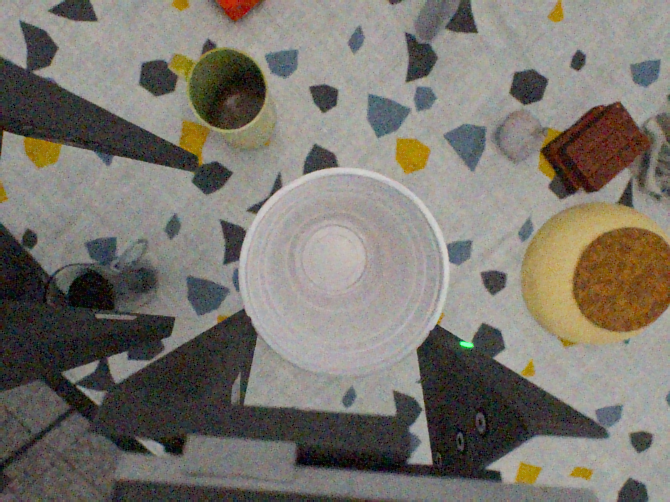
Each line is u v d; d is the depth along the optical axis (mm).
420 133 470
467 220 485
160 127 458
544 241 468
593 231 440
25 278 458
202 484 71
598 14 461
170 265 478
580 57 466
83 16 440
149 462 73
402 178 476
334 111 463
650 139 467
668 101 470
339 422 76
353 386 506
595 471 534
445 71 462
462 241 488
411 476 74
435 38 439
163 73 451
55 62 445
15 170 457
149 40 446
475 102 468
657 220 494
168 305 484
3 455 1391
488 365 118
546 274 458
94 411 500
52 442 1393
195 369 97
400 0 451
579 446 529
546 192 485
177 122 458
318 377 503
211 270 480
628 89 473
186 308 485
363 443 73
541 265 463
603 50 466
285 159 468
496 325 503
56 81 447
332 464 83
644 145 448
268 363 498
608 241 431
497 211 485
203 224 473
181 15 444
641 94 474
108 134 122
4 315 135
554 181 483
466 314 500
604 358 514
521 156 448
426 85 463
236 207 472
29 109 103
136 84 451
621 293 441
